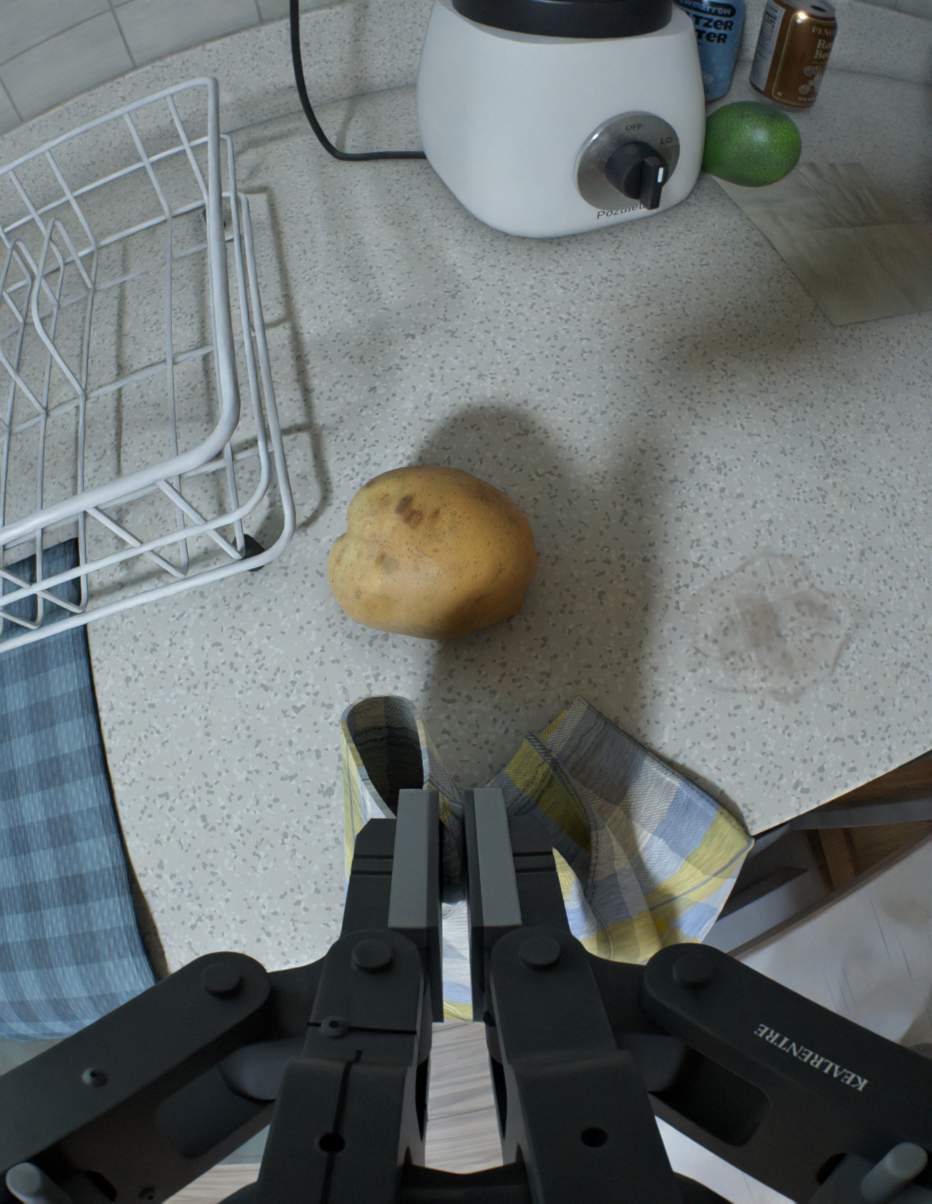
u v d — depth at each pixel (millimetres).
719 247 402
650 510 341
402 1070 56
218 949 279
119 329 401
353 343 382
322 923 283
